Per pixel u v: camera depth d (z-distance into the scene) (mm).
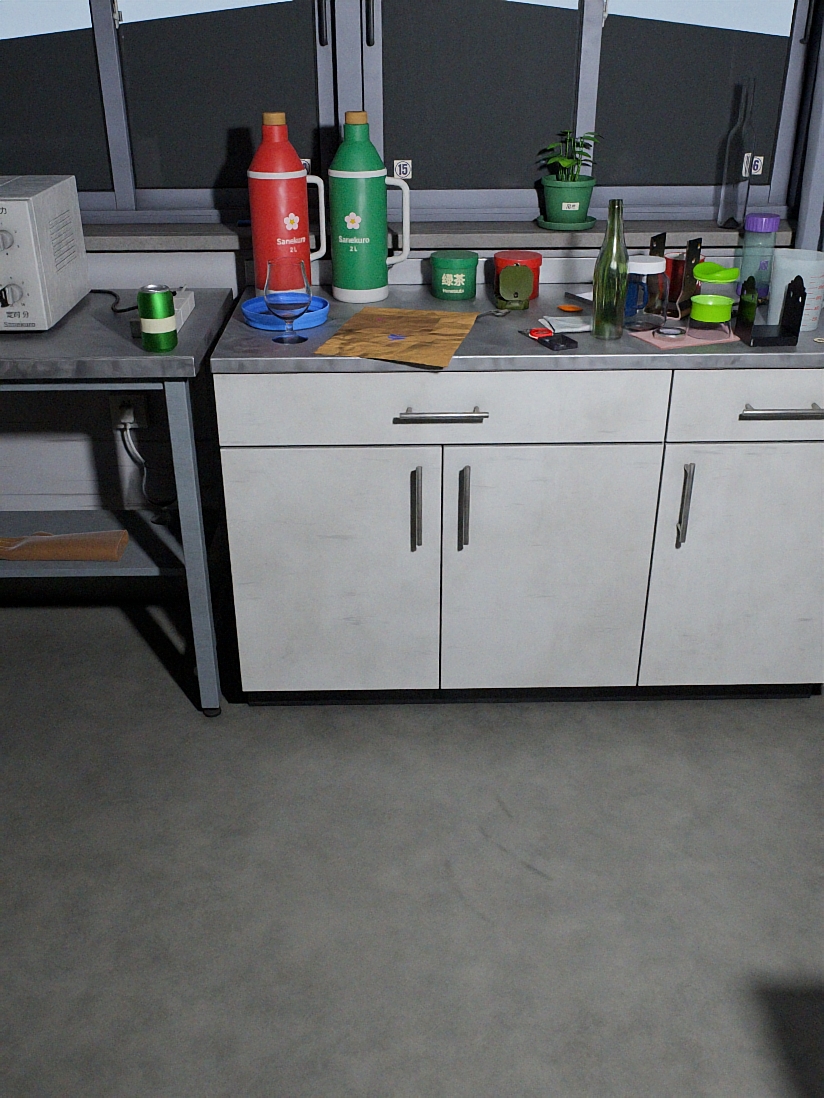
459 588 2177
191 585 2204
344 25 2312
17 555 2383
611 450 2042
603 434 2027
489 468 2055
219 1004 1677
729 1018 1651
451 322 2136
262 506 2082
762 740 2281
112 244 2364
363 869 1941
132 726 2333
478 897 1878
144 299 1908
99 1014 1661
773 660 2276
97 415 2596
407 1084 1550
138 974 1730
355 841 2006
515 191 2492
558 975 1725
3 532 2529
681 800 2108
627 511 2104
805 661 2279
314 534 2113
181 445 2059
